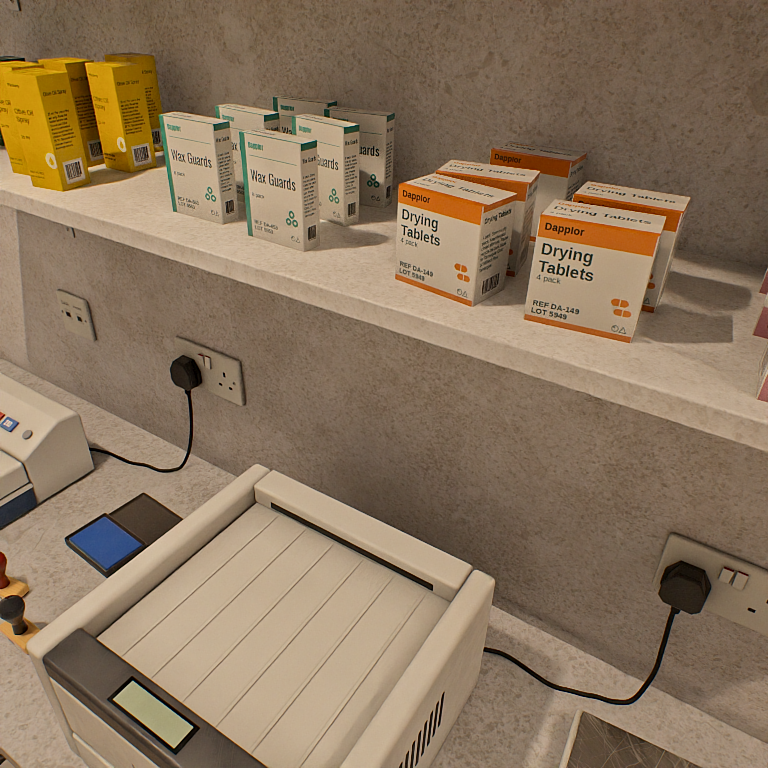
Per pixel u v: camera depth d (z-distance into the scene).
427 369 0.820
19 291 1.313
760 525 0.670
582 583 0.839
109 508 1.073
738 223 0.558
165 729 0.565
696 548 0.712
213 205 0.607
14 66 0.674
